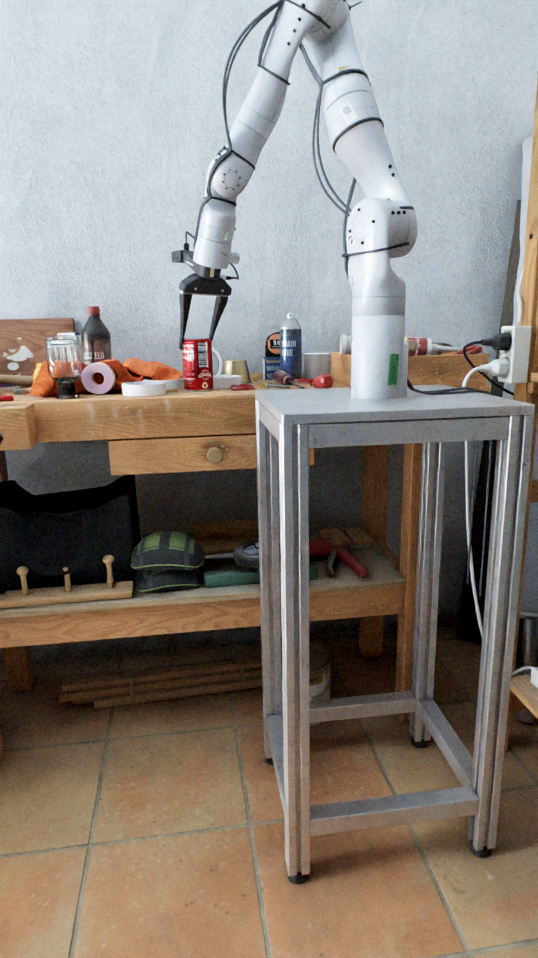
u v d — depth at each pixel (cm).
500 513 99.2
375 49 161.9
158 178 161.8
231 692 170.4
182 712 161.6
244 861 115.9
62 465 175.6
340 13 104.4
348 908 105.9
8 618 134.7
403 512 145.3
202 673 171.0
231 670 172.6
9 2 147.4
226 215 118.8
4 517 138.7
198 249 122.5
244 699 166.8
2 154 154.9
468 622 193.9
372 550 165.0
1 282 161.8
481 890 108.7
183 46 155.3
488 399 101.8
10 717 160.8
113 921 104.3
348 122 100.5
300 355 156.4
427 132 168.7
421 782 135.1
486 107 169.4
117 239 163.7
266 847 118.9
